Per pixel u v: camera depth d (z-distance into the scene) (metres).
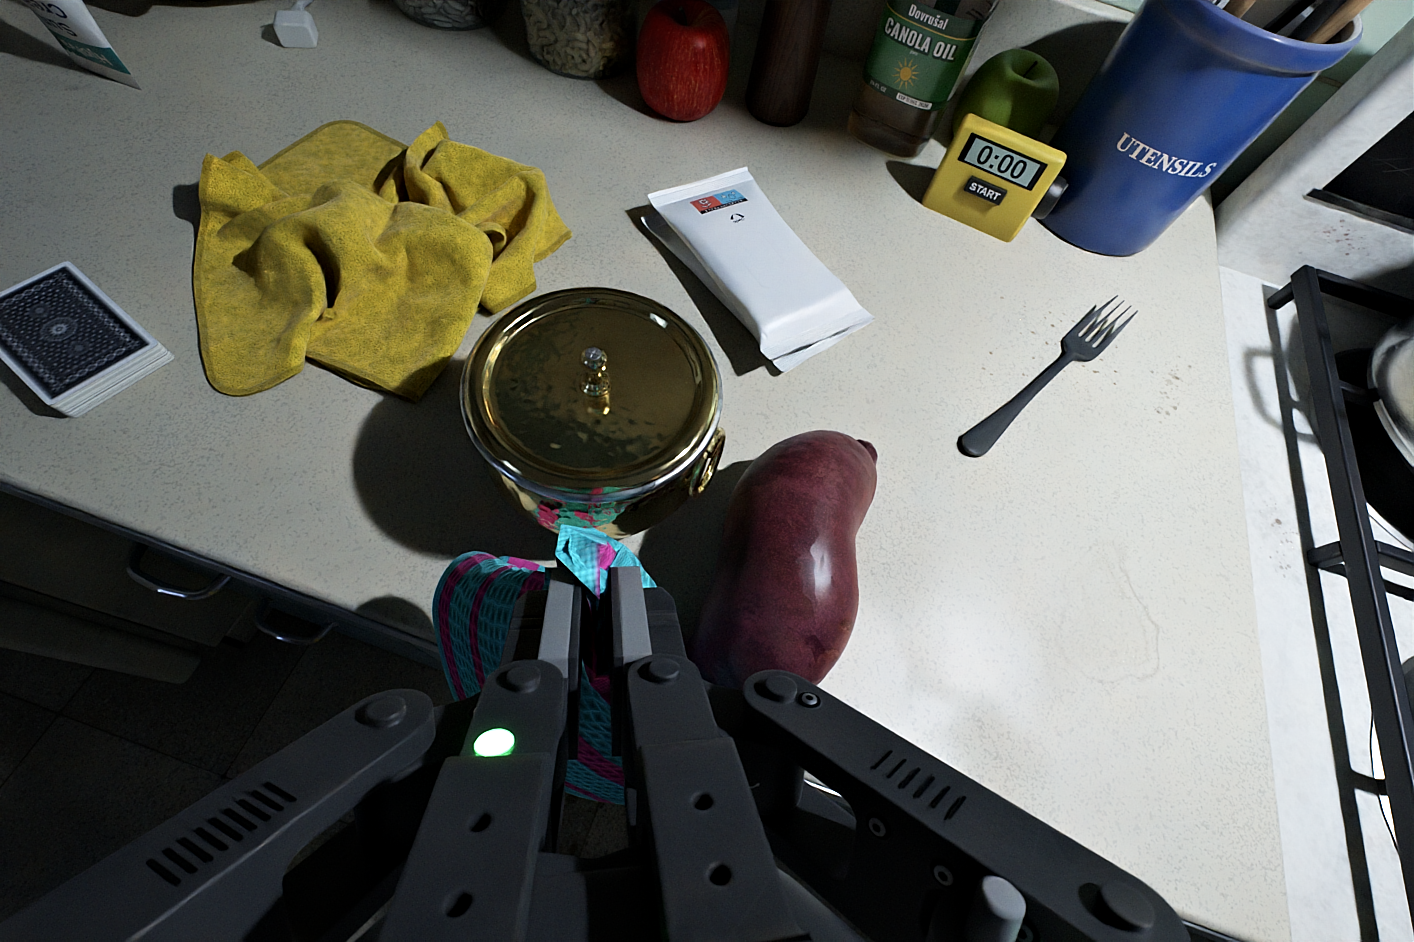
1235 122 0.390
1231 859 0.298
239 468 0.322
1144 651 0.342
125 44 0.455
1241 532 0.387
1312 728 0.364
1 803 0.961
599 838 1.043
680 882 0.060
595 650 0.127
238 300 0.365
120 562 0.794
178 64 0.453
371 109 0.458
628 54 0.509
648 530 0.336
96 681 1.051
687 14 0.458
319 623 0.988
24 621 0.704
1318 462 0.459
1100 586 0.356
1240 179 0.571
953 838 0.073
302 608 0.811
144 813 0.978
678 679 0.098
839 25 0.552
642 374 0.284
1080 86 0.533
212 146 0.421
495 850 0.062
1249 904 0.290
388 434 0.342
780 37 0.454
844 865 0.089
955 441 0.390
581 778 0.214
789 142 0.505
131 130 0.418
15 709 1.018
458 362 0.368
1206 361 0.452
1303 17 0.401
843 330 0.410
